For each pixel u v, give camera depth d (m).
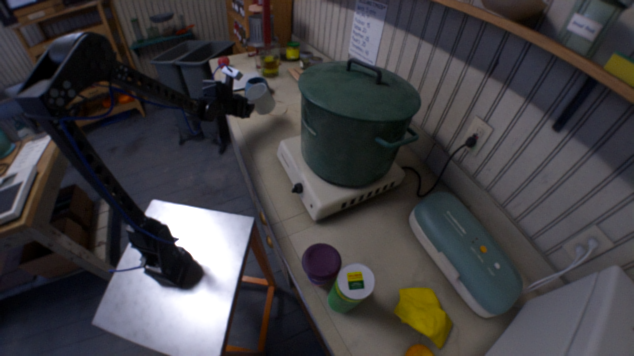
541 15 0.352
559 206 0.444
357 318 0.480
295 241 0.601
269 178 0.736
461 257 0.500
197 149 2.049
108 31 1.547
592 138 0.342
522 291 0.479
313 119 0.520
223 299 0.516
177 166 1.887
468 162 0.687
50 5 1.144
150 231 0.426
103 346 0.896
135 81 0.333
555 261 0.472
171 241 0.479
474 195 0.680
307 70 0.571
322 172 0.619
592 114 0.330
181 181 1.783
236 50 2.238
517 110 0.490
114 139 2.058
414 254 0.599
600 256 0.359
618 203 0.315
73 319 0.938
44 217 0.688
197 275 0.546
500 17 0.328
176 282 0.494
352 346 0.437
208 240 0.618
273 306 1.243
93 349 0.868
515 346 0.339
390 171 0.700
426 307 0.470
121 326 0.418
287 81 1.190
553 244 0.473
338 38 1.097
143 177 1.764
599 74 0.221
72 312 0.962
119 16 1.778
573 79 0.344
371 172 0.593
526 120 0.476
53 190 0.788
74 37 0.194
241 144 0.832
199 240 0.614
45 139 0.840
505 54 0.466
